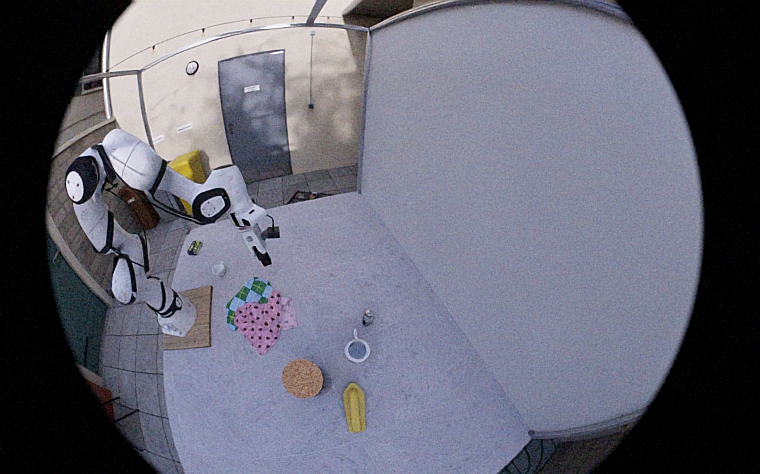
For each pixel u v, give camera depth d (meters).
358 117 2.889
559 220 0.262
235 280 0.667
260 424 0.284
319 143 2.908
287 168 2.938
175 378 0.268
